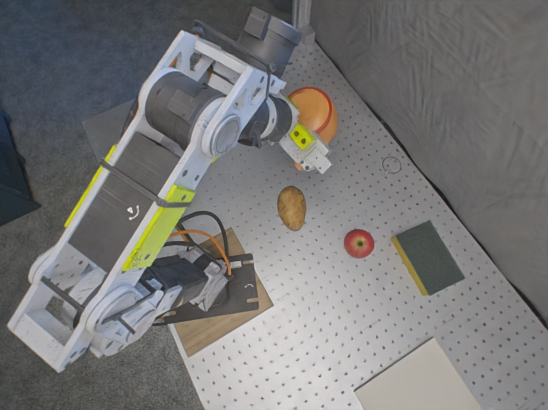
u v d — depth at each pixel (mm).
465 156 674
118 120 876
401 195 802
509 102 527
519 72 489
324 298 717
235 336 690
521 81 493
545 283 647
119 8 2003
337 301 715
